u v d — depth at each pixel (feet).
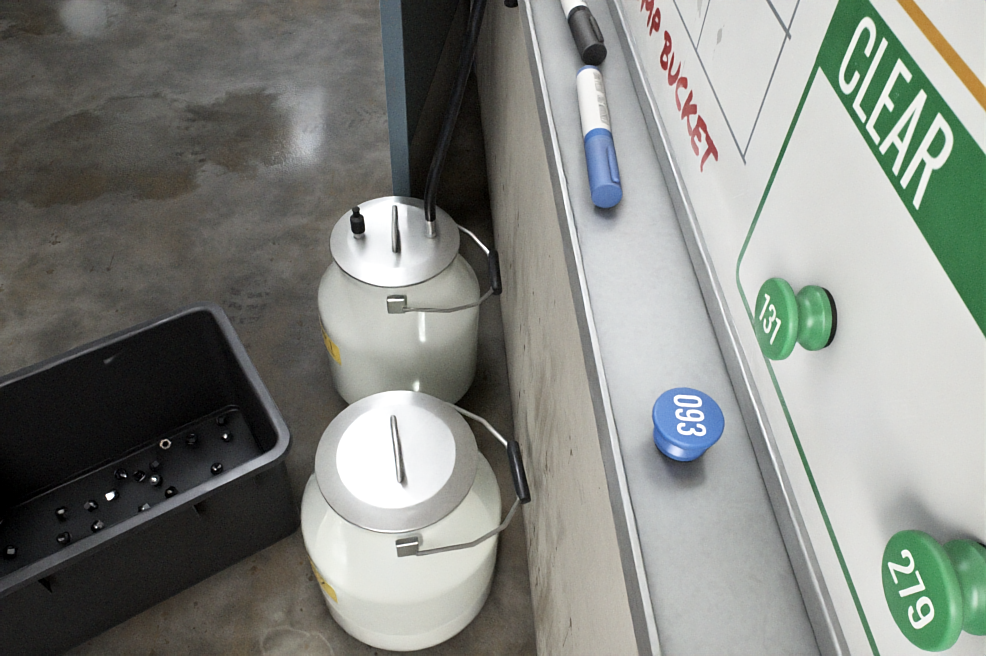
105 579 4.192
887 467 0.914
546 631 4.176
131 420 5.137
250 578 4.825
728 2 1.348
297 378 5.804
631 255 1.539
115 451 5.244
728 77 1.357
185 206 6.951
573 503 3.243
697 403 1.229
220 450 5.379
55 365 4.522
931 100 0.816
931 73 0.814
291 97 8.069
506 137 5.504
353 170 7.362
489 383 5.846
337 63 8.505
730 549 1.152
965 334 0.774
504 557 4.978
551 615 3.973
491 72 6.569
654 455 1.250
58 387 4.635
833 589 1.047
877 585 0.942
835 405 1.028
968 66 0.759
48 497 5.105
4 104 7.798
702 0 1.472
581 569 3.105
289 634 4.619
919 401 0.850
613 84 1.921
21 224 6.723
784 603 1.103
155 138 7.549
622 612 2.431
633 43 1.947
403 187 6.237
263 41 8.727
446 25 6.928
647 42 1.841
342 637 4.621
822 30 1.034
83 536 4.945
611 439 1.220
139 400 5.059
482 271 6.586
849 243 0.983
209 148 7.485
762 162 1.230
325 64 8.483
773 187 1.194
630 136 1.788
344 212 6.984
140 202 6.961
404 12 5.198
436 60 6.656
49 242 6.599
